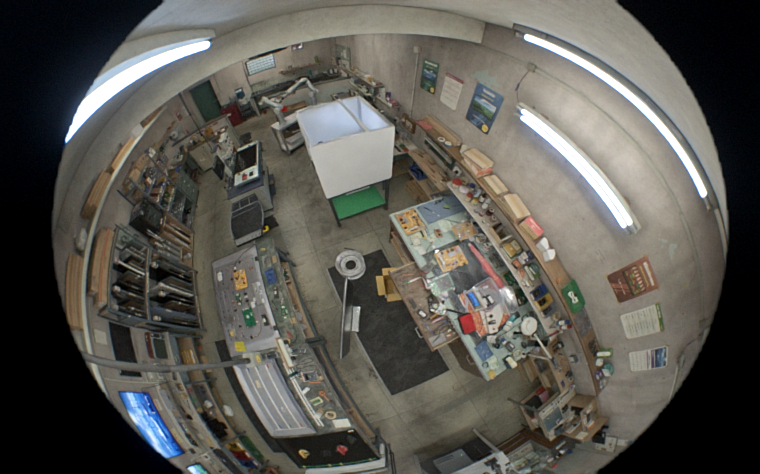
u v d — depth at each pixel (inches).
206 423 34.85
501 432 58.10
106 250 26.43
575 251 48.11
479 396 74.17
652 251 21.11
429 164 104.91
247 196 96.60
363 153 78.81
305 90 145.33
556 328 56.34
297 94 145.35
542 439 36.43
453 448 55.32
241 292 68.76
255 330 61.77
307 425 44.01
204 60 19.16
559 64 25.68
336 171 81.02
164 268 68.45
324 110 87.39
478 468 28.27
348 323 85.52
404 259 108.76
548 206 53.89
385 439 60.83
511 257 69.42
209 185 139.10
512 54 35.48
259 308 66.43
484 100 57.03
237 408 59.19
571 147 35.22
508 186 67.58
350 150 74.41
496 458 30.57
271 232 118.71
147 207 65.39
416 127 106.90
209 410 45.62
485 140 67.46
